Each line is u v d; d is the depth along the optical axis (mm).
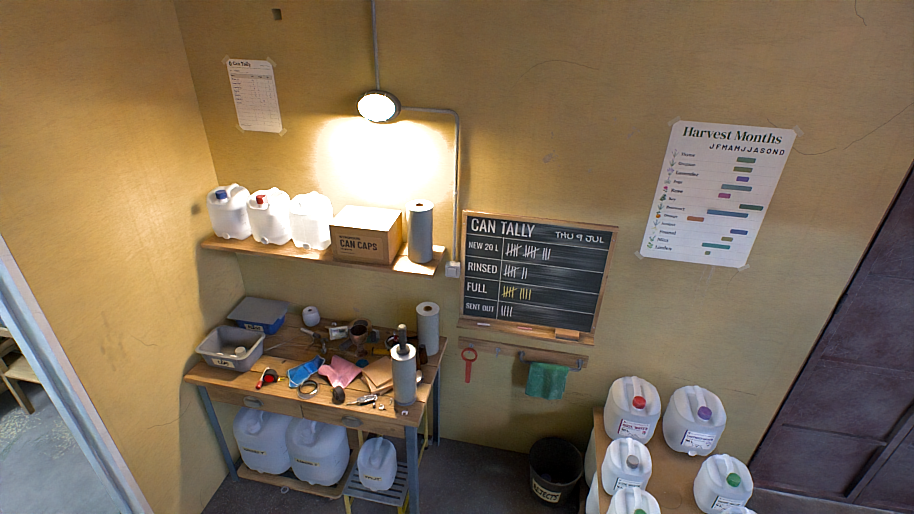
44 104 1394
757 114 1605
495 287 2175
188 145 1997
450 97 1791
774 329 2007
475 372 2495
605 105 1692
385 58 1766
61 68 1430
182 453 2192
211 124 2061
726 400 2252
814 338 1990
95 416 1701
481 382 2523
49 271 1472
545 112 1747
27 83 1339
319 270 2358
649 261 1966
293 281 2431
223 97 1983
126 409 1838
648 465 1846
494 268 2124
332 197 2124
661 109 1660
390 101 1806
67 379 1581
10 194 1332
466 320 2284
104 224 1647
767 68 1530
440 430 2795
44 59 1377
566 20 1580
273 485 2525
